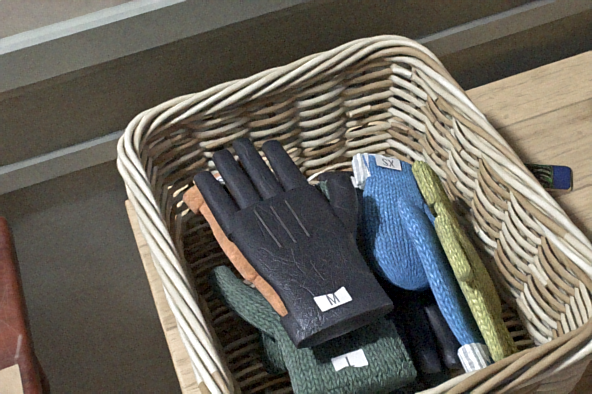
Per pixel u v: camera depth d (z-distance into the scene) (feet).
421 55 2.866
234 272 2.952
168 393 4.142
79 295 3.572
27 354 2.713
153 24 2.847
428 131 2.952
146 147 2.843
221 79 3.128
